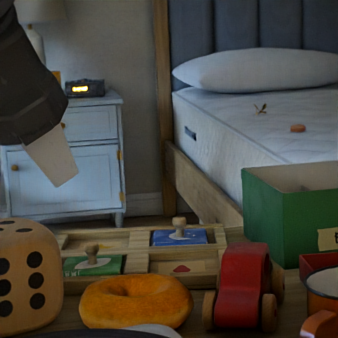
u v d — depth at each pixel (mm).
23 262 780
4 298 774
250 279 781
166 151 4102
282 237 941
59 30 4045
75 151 3723
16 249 775
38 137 584
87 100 3687
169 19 4071
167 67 4091
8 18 575
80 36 4066
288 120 2892
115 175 3770
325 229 944
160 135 4145
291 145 2423
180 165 3741
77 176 3741
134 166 4216
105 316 757
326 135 2547
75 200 3758
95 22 4066
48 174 633
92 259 934
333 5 4167
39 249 787
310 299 648
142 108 4173
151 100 4173
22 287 783
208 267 944
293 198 931
